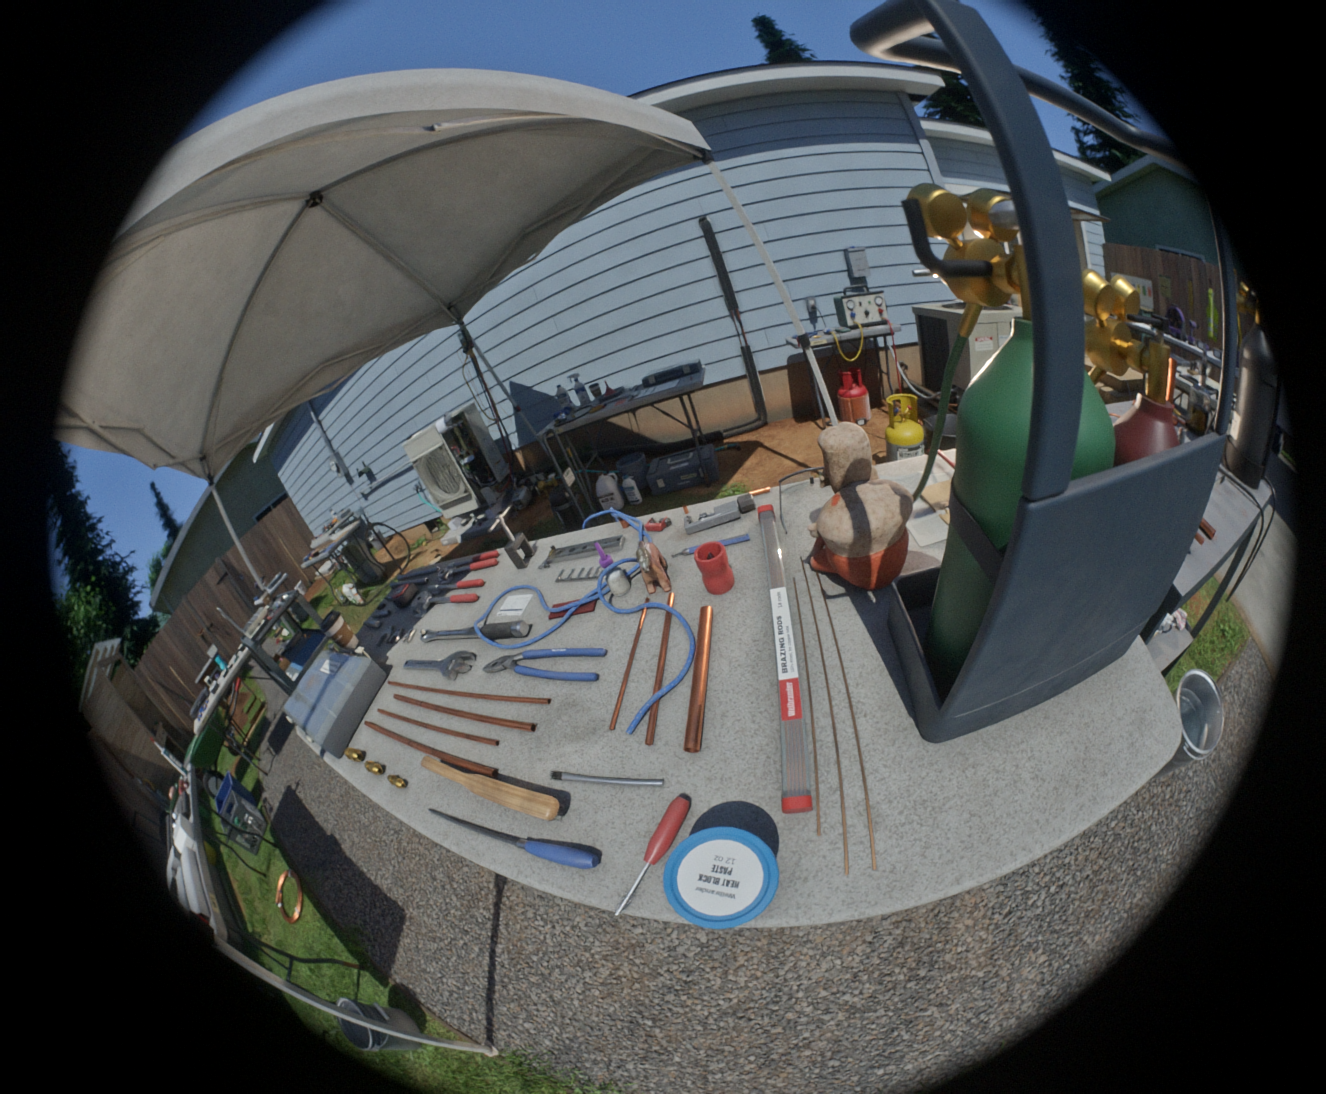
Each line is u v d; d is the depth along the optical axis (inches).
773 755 12.74
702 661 17.48
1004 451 5.91
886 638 15.23
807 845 9.00
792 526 25.15
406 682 23.43
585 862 9.80
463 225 53.96
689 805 11.91
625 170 45.83
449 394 128.94
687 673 17.92
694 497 95.50
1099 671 7.32
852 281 90.31
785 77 44.53
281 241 25.21
